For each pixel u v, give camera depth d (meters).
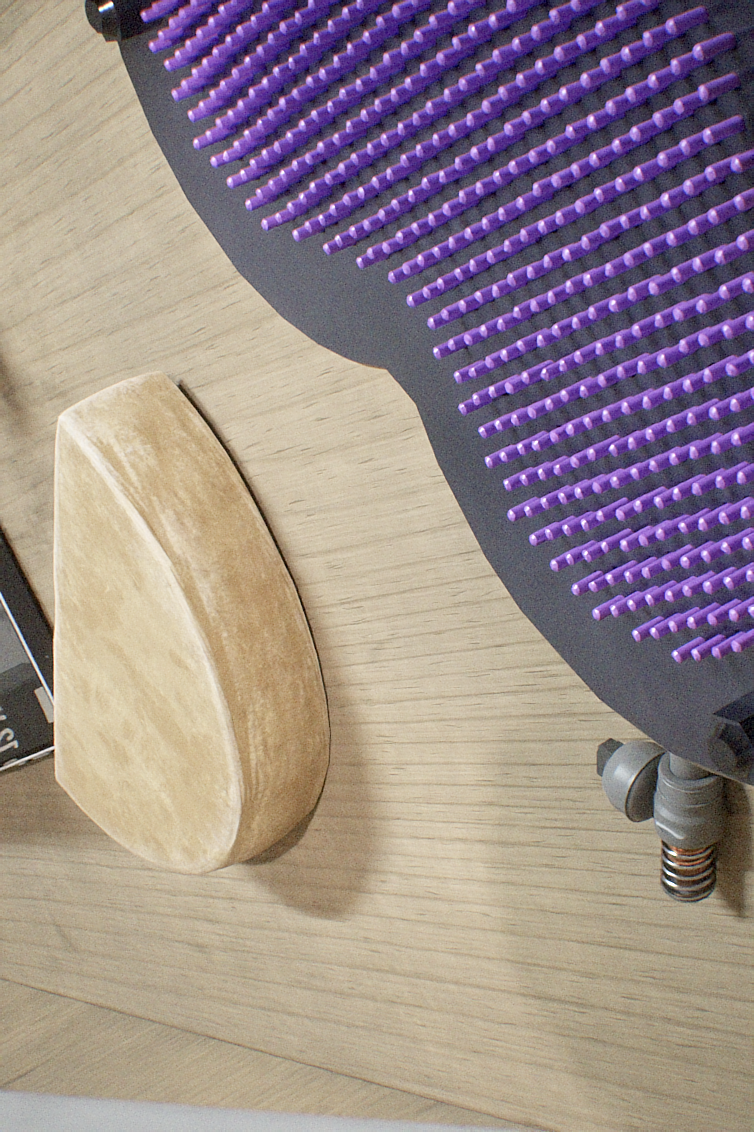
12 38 0.488
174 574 0.470
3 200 0.531
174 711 0.497
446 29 0.246
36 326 0.548
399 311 0.282
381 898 0.521
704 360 0.235
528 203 0.243
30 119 0.499
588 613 0.275
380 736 0.484
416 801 0.483
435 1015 0.524
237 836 0.508
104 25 0.305
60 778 0.578
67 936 0.759
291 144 0.282
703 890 0.387
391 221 0.273
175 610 0.473
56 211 0.508
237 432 0.478
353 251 0.285
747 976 0.399
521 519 0.279
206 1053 0.677
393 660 0.463
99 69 0.459
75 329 0.528
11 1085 0.733
